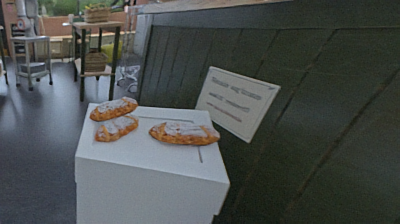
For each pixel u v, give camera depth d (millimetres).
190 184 506
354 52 411
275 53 515
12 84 3219
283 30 503
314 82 453
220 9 652
